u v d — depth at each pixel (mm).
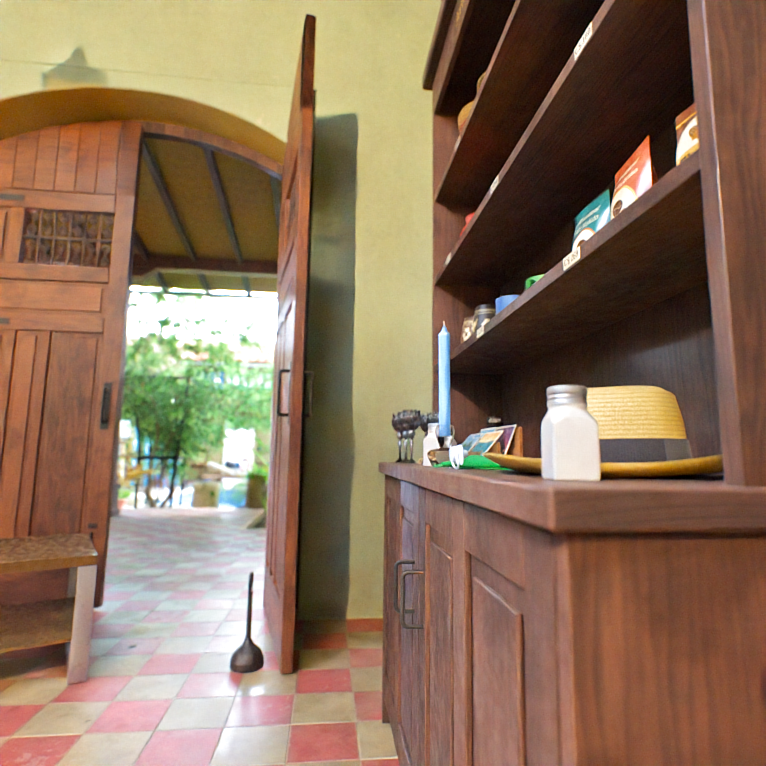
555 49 1128
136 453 10272
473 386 1739
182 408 7124
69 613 2067
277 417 2538
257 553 4189
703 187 486
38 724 1530
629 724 392
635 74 787
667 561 413
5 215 2855
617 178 850
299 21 2978
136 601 2801
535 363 1475
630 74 787
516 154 1004
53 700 1679
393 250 2852
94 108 2941
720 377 458
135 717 1579
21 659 2004
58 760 1354
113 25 2843
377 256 2836
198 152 5159
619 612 403
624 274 785
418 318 2815
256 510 7342
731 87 483
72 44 2800
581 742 386
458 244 1448
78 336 2820
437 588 862
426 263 2864
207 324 8358
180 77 2846
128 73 2815
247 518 6428
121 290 2868
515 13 1038
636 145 966
